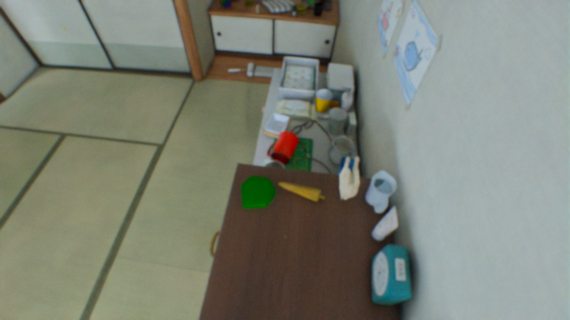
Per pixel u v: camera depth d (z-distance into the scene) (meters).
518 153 0.332
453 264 0.438
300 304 0.601
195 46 2.360
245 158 2.130
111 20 2.316
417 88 0.663
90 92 2.540
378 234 0.668
